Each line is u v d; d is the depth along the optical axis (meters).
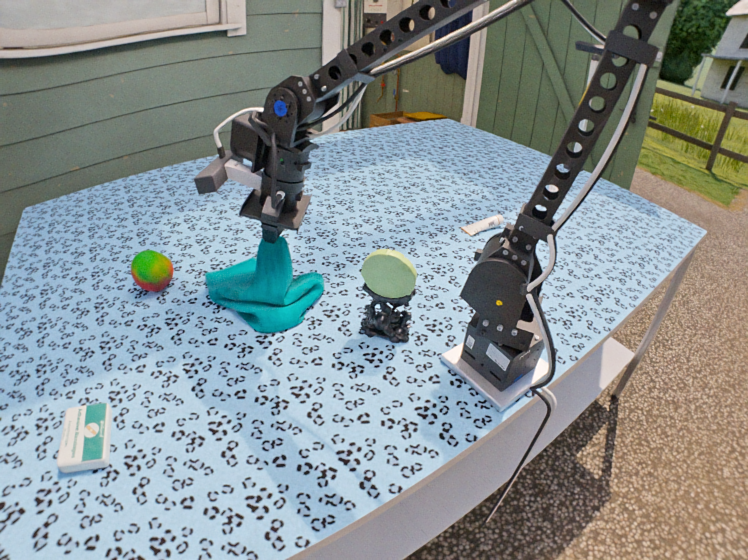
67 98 1.005
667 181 4.003
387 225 0.942
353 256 0.828
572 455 1.295
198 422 0.487
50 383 0.503
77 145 1.095
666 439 1.312
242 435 0.478
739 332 1.841
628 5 0.286
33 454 0.406
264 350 0.603
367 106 4.094
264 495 0.414
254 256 0.814
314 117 0.531
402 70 3.516
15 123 0.939
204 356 0.584
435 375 0.577
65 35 0.928
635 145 1.633
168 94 1.212
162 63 1.144
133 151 1.230
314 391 0.545
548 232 0.434
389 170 1.240
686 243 0.971
